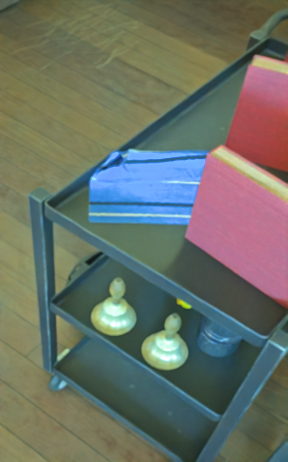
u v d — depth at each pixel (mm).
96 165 1060
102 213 1037
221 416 1155
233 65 1257
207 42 2628
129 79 2452
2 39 2544
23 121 2268
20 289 1838
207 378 1229
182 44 2609
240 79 1275
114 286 1173
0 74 2415
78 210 1039
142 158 1118
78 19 2662
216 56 2576
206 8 2775
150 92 2414
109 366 1595
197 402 1163
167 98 2399
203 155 1127
